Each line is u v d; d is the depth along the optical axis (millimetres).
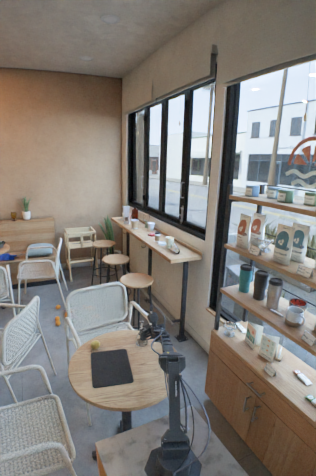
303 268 1263
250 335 1742
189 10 2131
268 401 1453
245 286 1752
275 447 1409
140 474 931
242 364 1644
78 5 2051
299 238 1414
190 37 2407
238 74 1823
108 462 972
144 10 2154
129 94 3775
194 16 2230
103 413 1941
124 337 1659
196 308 2773
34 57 3207
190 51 2435
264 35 1566
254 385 1554
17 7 1997
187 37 2451
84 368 1390
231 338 1830
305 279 1221
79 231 4393
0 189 3903
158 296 3636
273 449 1423
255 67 1675
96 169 4412
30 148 3931
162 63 2953
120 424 1808
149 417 1925
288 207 1274
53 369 2269
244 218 1652
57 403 1491
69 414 1912
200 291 2675
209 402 2069
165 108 3153
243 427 1665
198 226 2752
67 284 4040
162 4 2051
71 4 2029
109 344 1590
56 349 2623
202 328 2701
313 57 1342
